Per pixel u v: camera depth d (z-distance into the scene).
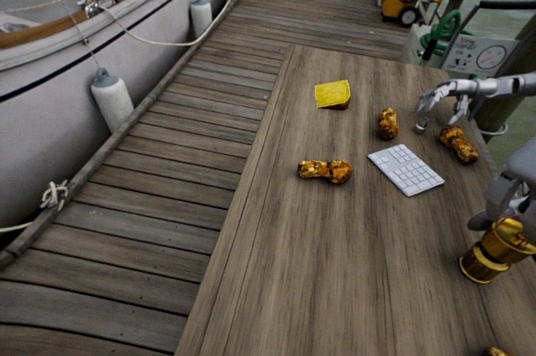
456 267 0.604
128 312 1.311
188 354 0.460
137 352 1.216
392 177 0.751
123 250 1.501
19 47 1.662
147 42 2.441
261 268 0.563
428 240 0.642
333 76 1.091
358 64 1.173
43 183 2.112
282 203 0.672
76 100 2.063
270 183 0.710
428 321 0.527
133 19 2.408
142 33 2.563
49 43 1.782
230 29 3.416
